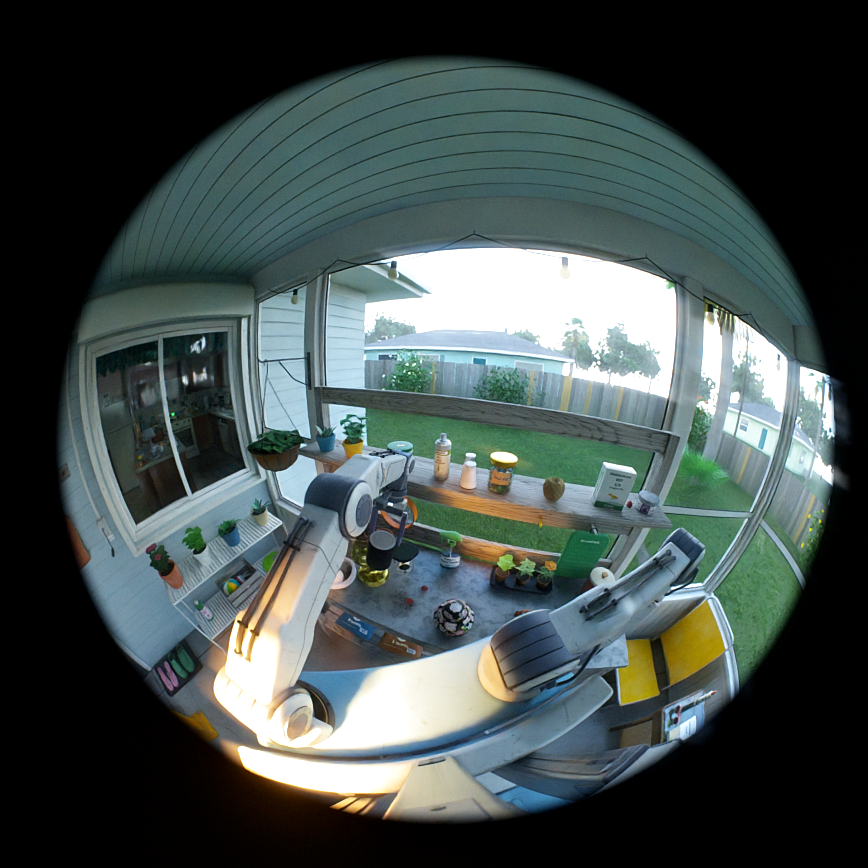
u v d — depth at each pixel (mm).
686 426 571
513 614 688
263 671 101
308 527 249
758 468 2230
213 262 601
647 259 442
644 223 377
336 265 845
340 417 2388
